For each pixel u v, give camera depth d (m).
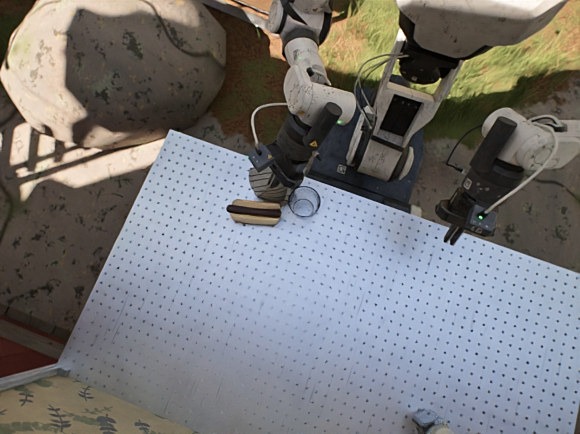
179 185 1.049
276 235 1.014
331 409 0.926
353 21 1.952
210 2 2.013
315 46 0.792
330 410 0.914
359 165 1.183
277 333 0.956
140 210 1.034
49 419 0.712
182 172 1.058
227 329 0.960
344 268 0.992
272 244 1.008
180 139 1.081
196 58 1.622
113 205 1.793
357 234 1.012
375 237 1.010
